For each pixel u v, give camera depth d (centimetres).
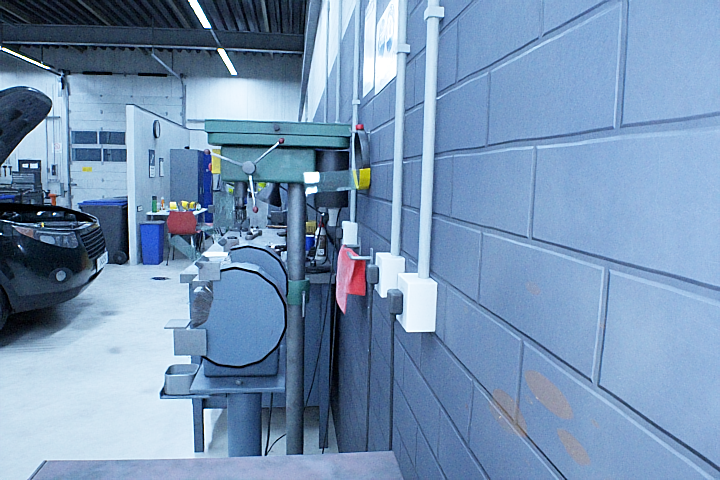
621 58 36.0
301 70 1543.4
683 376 29.8
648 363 32.9
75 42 1168.0
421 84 94.0
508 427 54.6
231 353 108.6
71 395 296.2
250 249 139.2
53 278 375.5
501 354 56.9
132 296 542.1
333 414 277.3
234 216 204.4
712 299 27.7
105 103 1475.3
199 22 1190.4
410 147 102.4
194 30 1208.4
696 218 29.0
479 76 64.5
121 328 429.7
